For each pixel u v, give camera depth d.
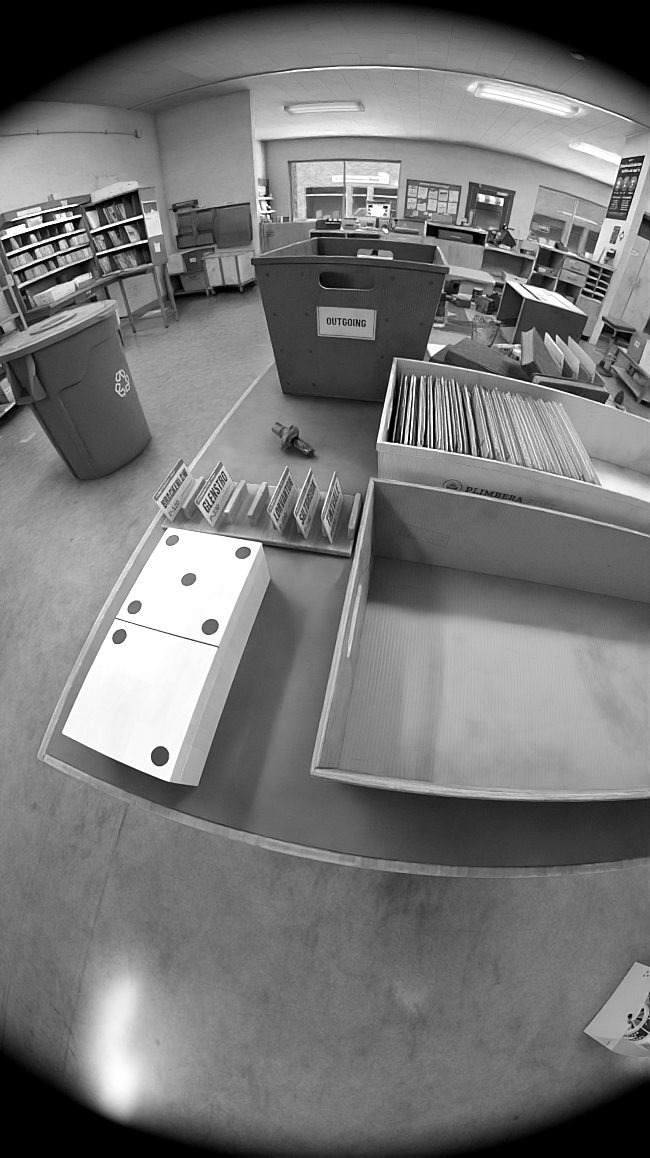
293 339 0.596
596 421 0.563
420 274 0.454
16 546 1.493
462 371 0.561
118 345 1.437
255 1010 0.589
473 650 0.388
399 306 0.510
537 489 0.421
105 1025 0.478
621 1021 0.421
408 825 0.291
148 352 2.924
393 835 0.286
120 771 0.304
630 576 0.396
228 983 0.632
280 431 0.572
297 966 0.680
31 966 0.535
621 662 0.376
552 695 0.356
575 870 0.254
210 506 0.468
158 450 1.907
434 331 1.009
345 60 1.458
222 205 3.480
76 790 0.912
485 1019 0.561
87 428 1.512
